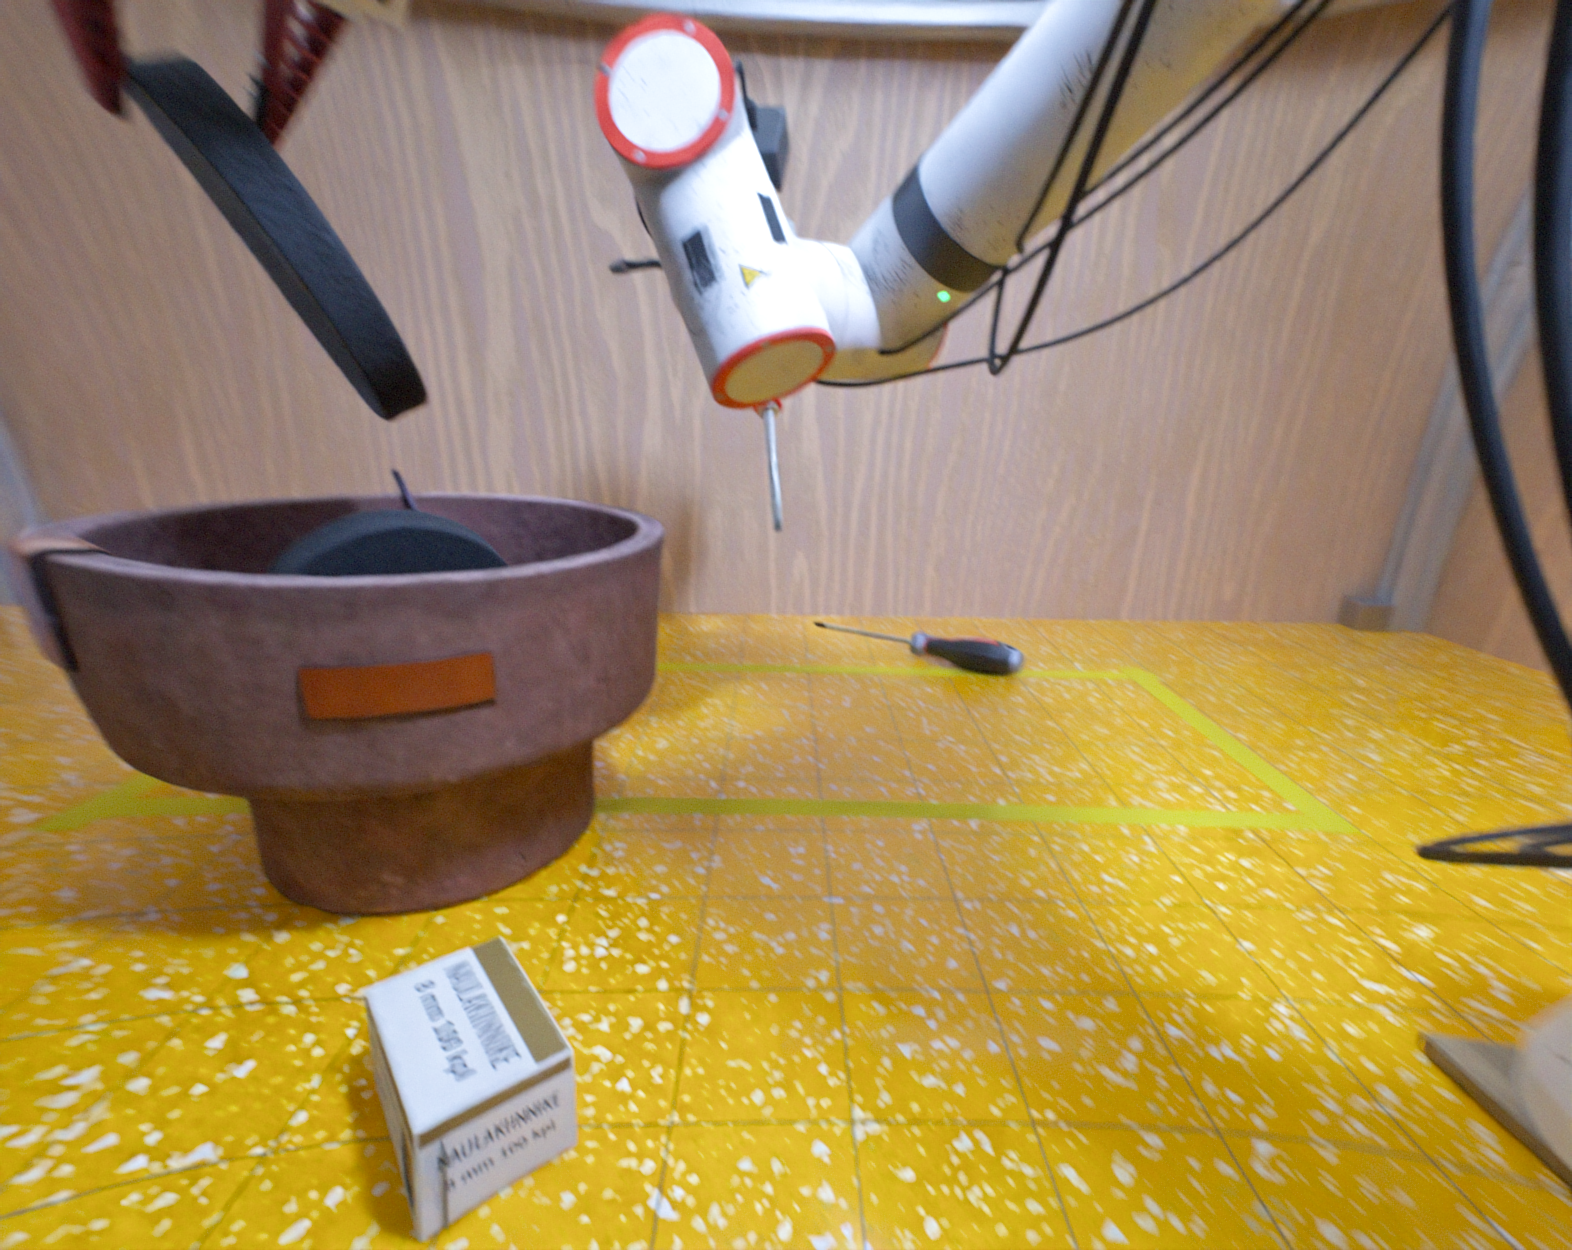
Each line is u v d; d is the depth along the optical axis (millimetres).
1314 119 941
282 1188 326
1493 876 551
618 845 540
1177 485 1054
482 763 411
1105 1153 340
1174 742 727
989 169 438
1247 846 566
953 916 479
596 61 898
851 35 892
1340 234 975
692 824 567
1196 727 760
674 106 459
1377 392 1029
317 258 381
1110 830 578
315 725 376
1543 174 175
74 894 496
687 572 1067
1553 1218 348
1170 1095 368
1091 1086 370
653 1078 365
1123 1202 322
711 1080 365
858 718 754
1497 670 945
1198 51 387
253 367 979
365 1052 379
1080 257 969
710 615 1075
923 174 467
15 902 493
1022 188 438
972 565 1077
